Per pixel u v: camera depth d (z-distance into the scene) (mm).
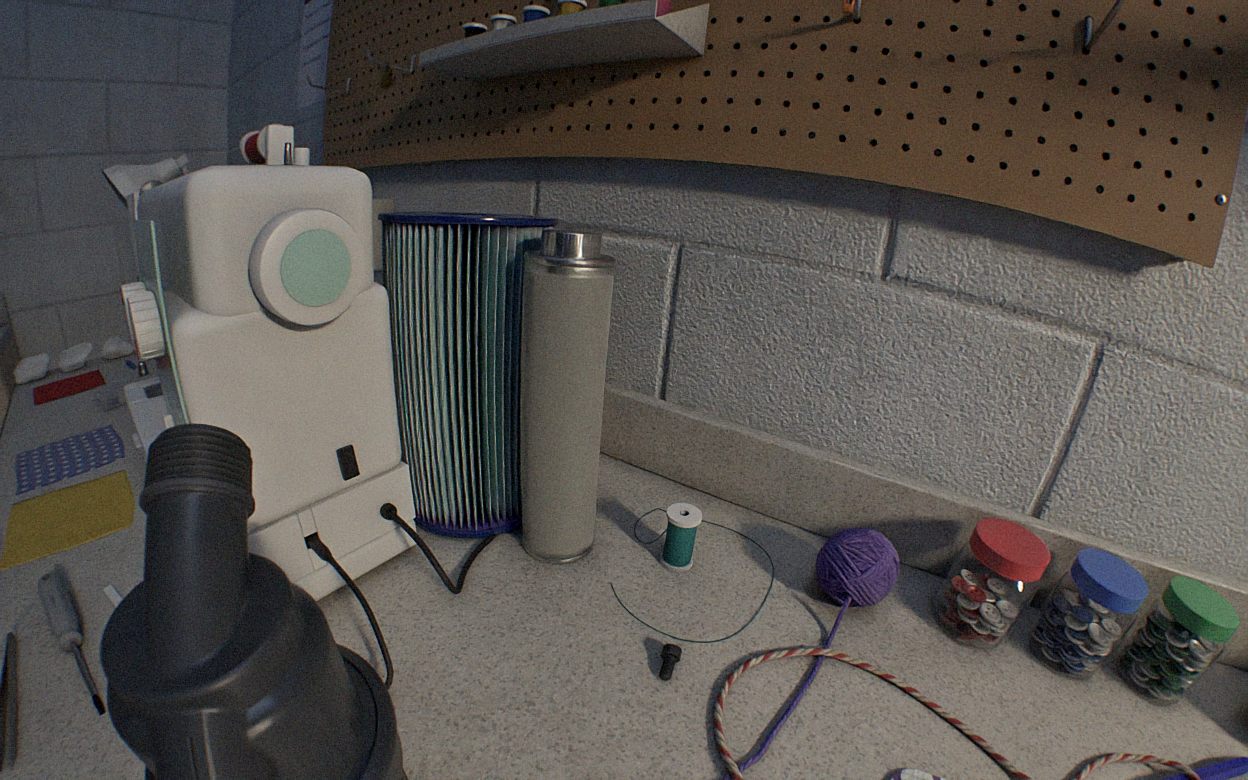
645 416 503
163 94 859
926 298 371
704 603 346
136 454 383
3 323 646
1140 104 218
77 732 139
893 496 393
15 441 336
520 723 235
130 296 163
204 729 68
